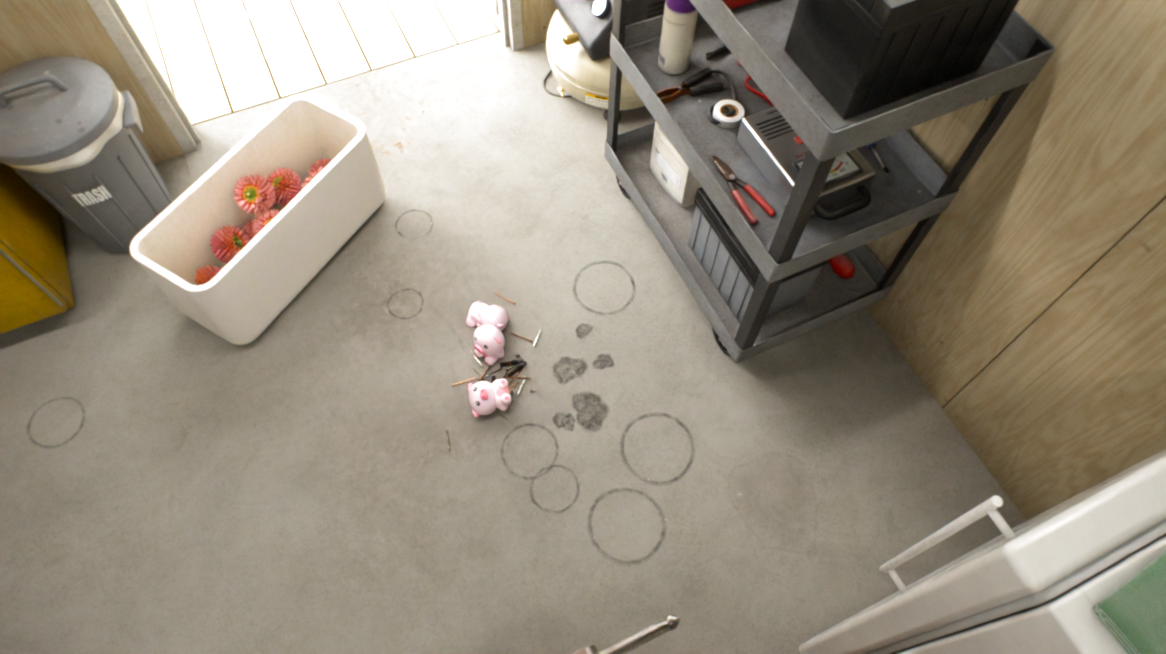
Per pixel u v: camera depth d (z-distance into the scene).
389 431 1.703
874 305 1.842
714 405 1.746
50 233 1.837
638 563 1.572
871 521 1.622
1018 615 0.783
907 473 1.675
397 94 2.203
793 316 1.711
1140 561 0.748
